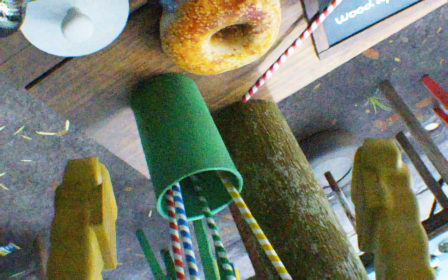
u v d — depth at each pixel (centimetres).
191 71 39.8
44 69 38.0
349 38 46.3
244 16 36.7
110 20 35.7
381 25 46.4
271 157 45.3
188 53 37.9
